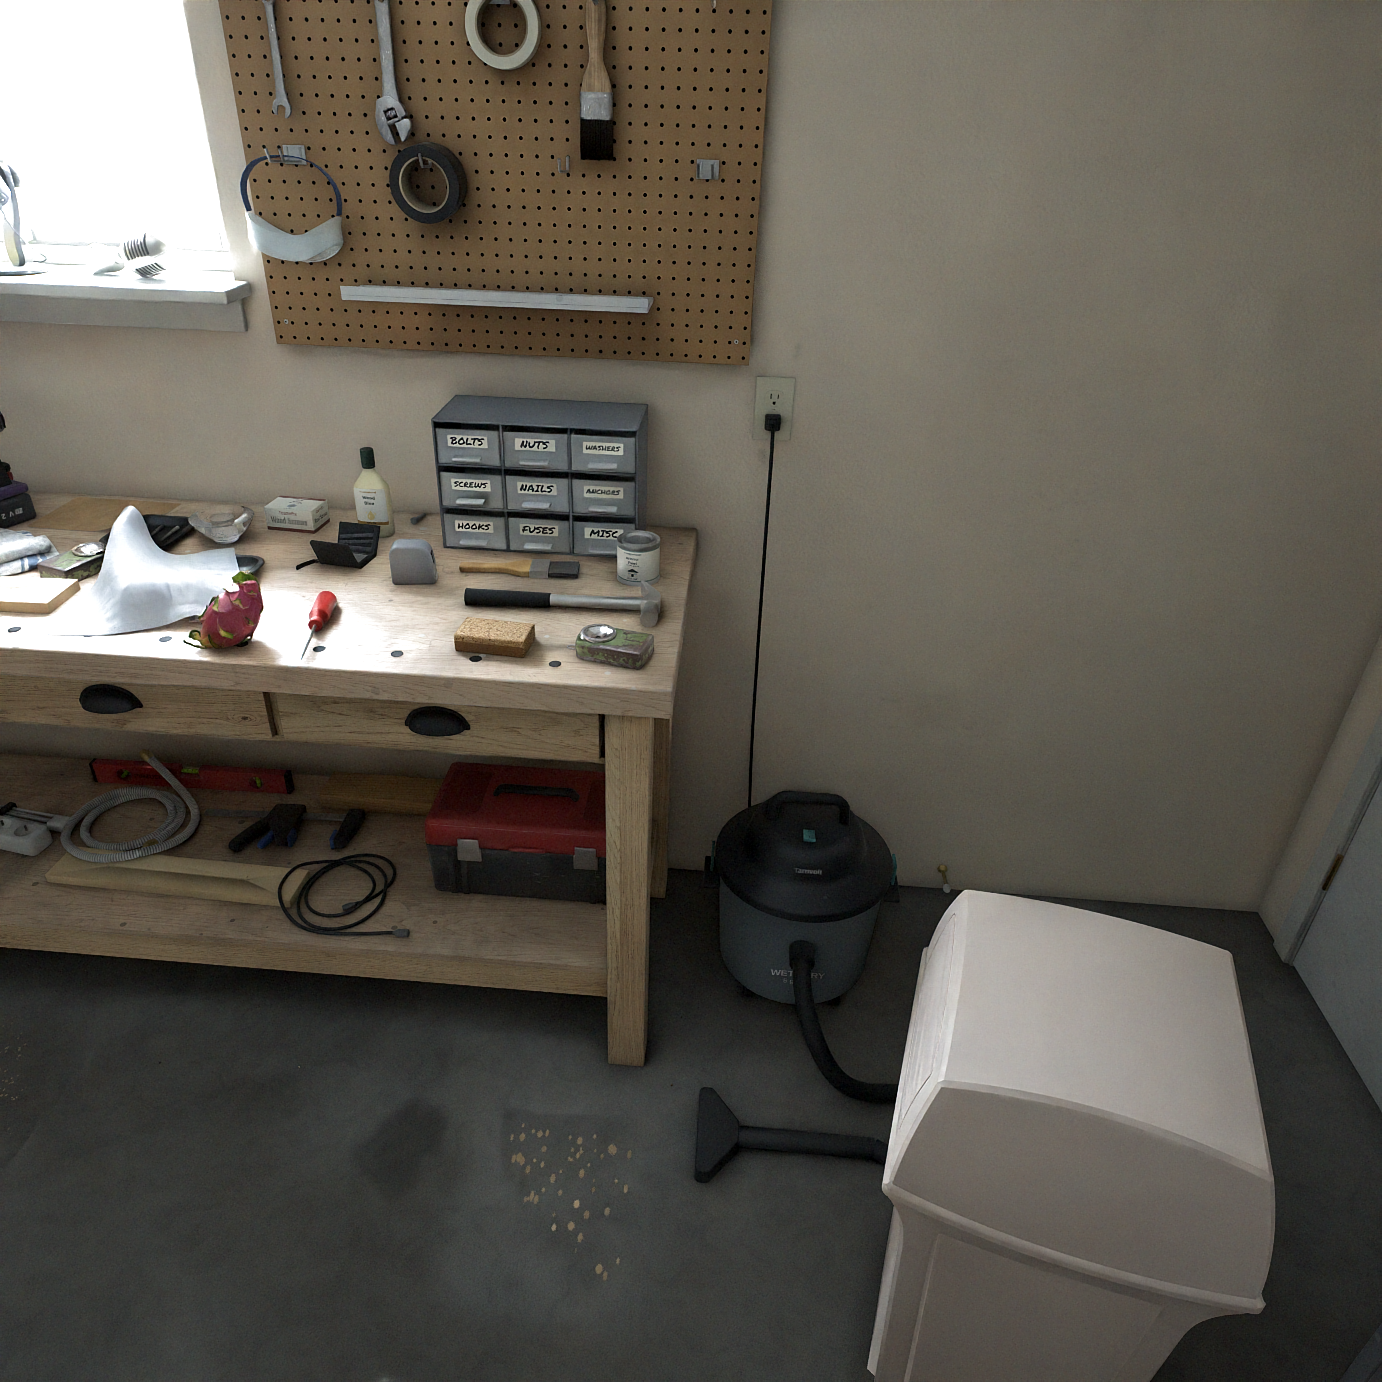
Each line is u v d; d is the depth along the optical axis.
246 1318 1.530
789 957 1.876
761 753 2.237
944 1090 1.068
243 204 1.735
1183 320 1.709
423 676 1.464
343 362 1.862
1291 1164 1.798
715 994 2.098
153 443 1.975
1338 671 2.021
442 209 1.645
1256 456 1.816
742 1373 1.483
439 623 1.600
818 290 1.732
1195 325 1.712
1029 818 2.269
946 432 1.839
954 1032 1.115
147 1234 1.636
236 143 1.687
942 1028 1.142
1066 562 1.949
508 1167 1.753
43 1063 1.910
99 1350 1.486
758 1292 1.583
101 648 1.503
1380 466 1.808
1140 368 1.755
